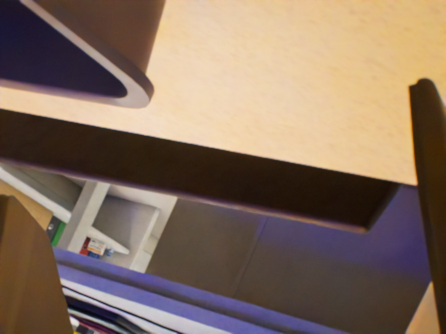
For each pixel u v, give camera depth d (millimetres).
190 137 609
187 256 3139
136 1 376
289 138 542
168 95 558
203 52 485
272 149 569
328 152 537
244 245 3041
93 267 2777
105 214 6602
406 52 402
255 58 467
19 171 6462
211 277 3065
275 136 548
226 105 536
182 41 483
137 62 379
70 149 779
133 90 383
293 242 2843
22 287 185
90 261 2790
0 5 453
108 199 6633
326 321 2705
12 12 448
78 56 417
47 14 348
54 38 428
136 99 391
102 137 770
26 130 822
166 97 563
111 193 6567
